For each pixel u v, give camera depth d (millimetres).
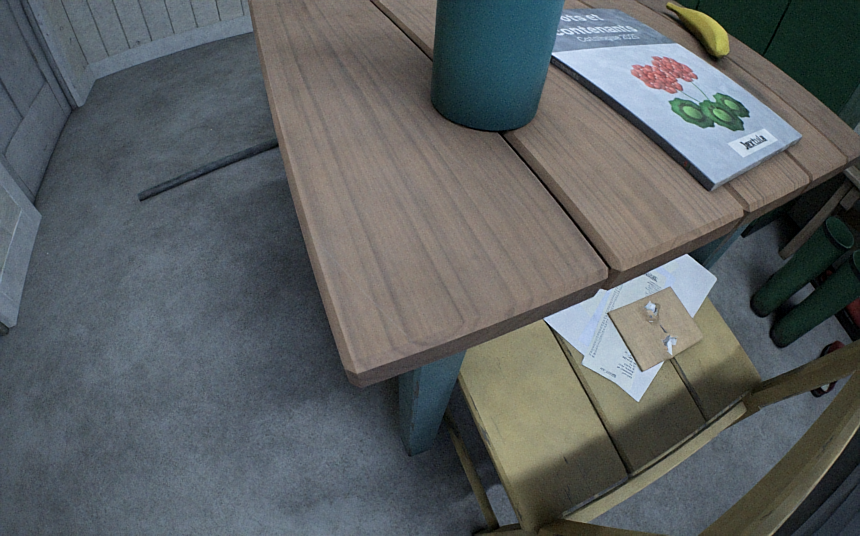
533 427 413
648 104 270
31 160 1192
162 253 1078
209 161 1327
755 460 761
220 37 1987
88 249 1074
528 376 449
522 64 206
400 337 160
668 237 199
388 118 249
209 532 663
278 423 820
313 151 227
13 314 886
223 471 745
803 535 525
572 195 213
